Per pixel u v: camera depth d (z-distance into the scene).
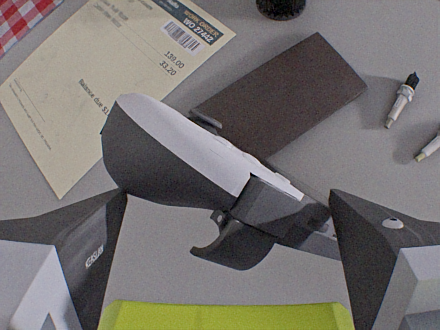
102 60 0.438
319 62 0.381
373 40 0.392
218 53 0.415
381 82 0.376
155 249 0.364
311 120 0.364
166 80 0.414
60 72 0.445
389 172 0.348
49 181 0.403
